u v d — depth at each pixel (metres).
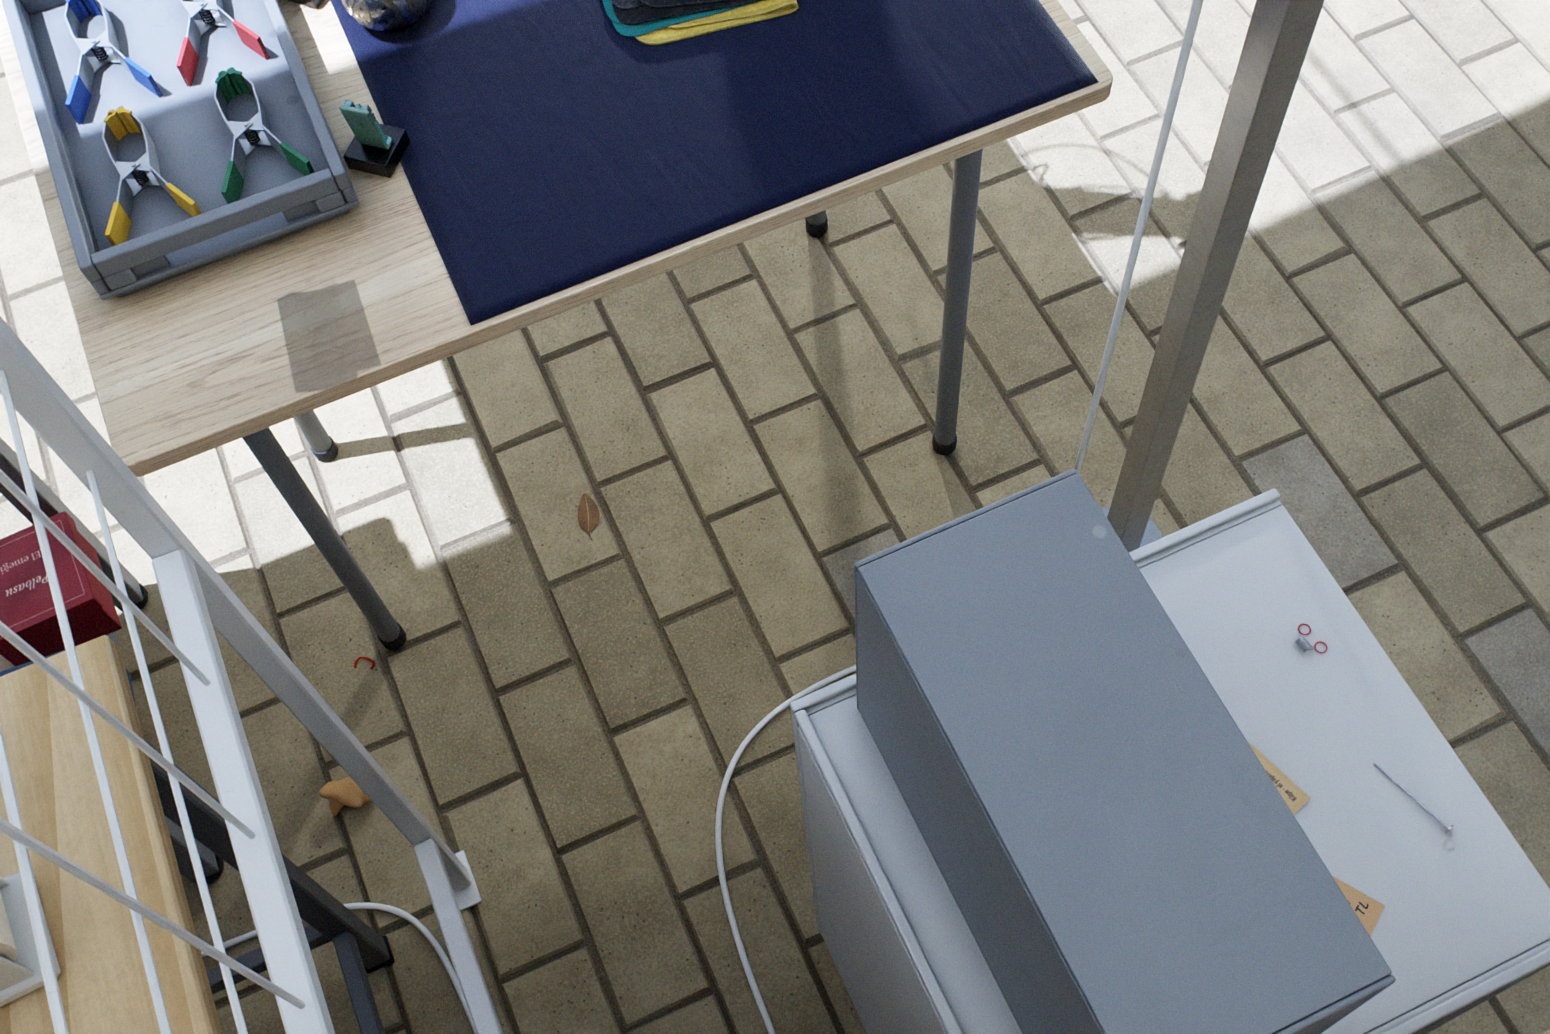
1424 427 1.868
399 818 1.432
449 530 1.862
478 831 1.688
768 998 1.592
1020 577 0.848
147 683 0.801
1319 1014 0.736
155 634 0.844
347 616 1.816
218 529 1.877
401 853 1.680
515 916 1.643
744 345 1.968
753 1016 1.584
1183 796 0.788
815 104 1.226
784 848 1.664
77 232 1.136
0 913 0.852
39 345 2.016
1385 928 0.968
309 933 1.498
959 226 1.497
